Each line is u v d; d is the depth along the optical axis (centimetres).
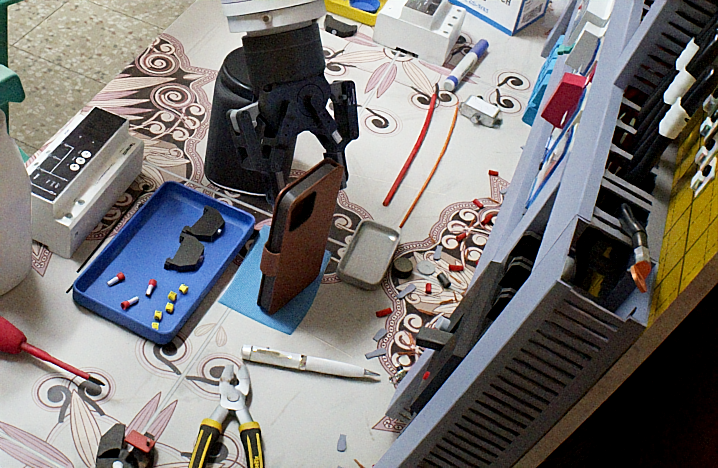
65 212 104.9
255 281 105.6
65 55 265.5
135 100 129.9
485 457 62.4
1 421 87.8
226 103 111.1
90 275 103.2
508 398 59.1
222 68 112.9
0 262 97.6
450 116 132.8
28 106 246.4
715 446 56.9
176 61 137.8
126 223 108.4
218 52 140.5
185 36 143.0
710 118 60.2
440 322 78.1
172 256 107.2
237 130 95.4
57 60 263.4
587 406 56.2
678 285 50.9
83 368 94.0
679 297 50.0
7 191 94.2
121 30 277.6
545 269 57.8
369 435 90.0
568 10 137.8
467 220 116.1
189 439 88.3
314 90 98.6
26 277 103.1
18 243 98.7
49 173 106.3
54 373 93.2
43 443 86.3
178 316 100.2
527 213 76.5
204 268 106.2
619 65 70.8
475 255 111.3
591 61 93.8
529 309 55.8
